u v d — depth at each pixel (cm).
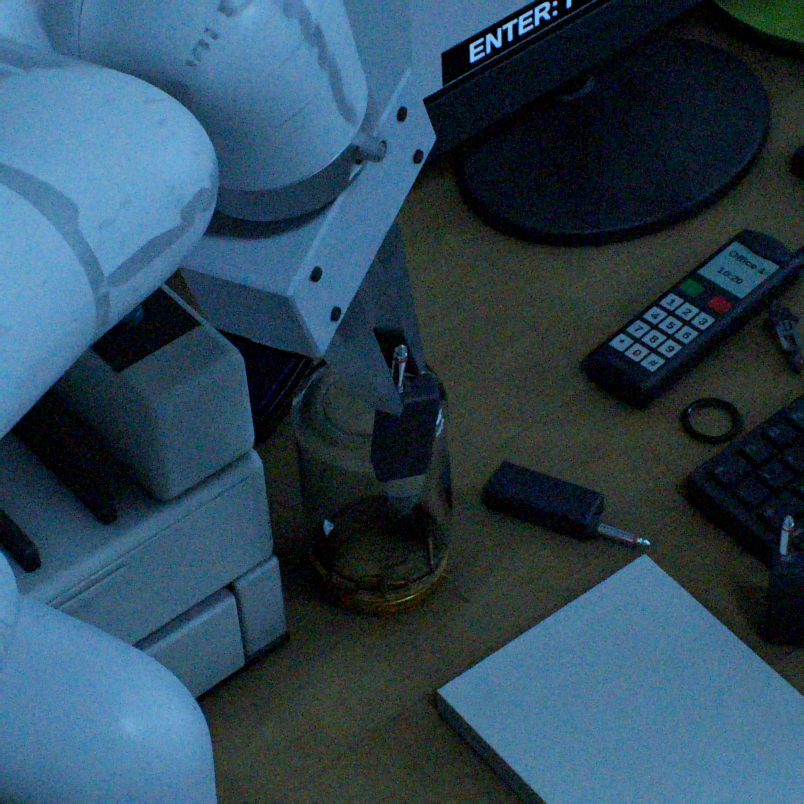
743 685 124.6
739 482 133.9
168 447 113.7
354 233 91.8
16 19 81.2
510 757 122.2
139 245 75.5
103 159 74.7
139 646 121.4
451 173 156.4
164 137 76.3
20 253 72.1
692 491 134.8
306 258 88.9
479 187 153.4
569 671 125.8
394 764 124.7
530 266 150.0
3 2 80.9
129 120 75.8
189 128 77.4
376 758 125.0
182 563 118.9
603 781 120.9
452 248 151.5
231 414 115.5
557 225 150.6
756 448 135.0
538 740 122.9
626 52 161.7
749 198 153.3
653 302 144.4
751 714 123.3
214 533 119.3
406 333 102.9
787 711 123.3
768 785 120.3
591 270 149.5
